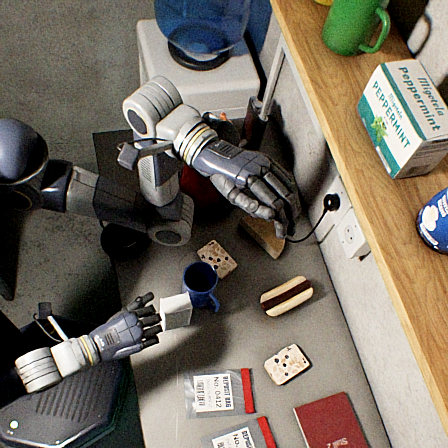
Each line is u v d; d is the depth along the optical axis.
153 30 1.313
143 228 0.891
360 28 0.659
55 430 1.539
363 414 1.014
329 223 1.105
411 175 0.618
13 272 2.013
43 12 1.443
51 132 1.914
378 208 0.595
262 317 1.080
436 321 0.538
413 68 0.596
